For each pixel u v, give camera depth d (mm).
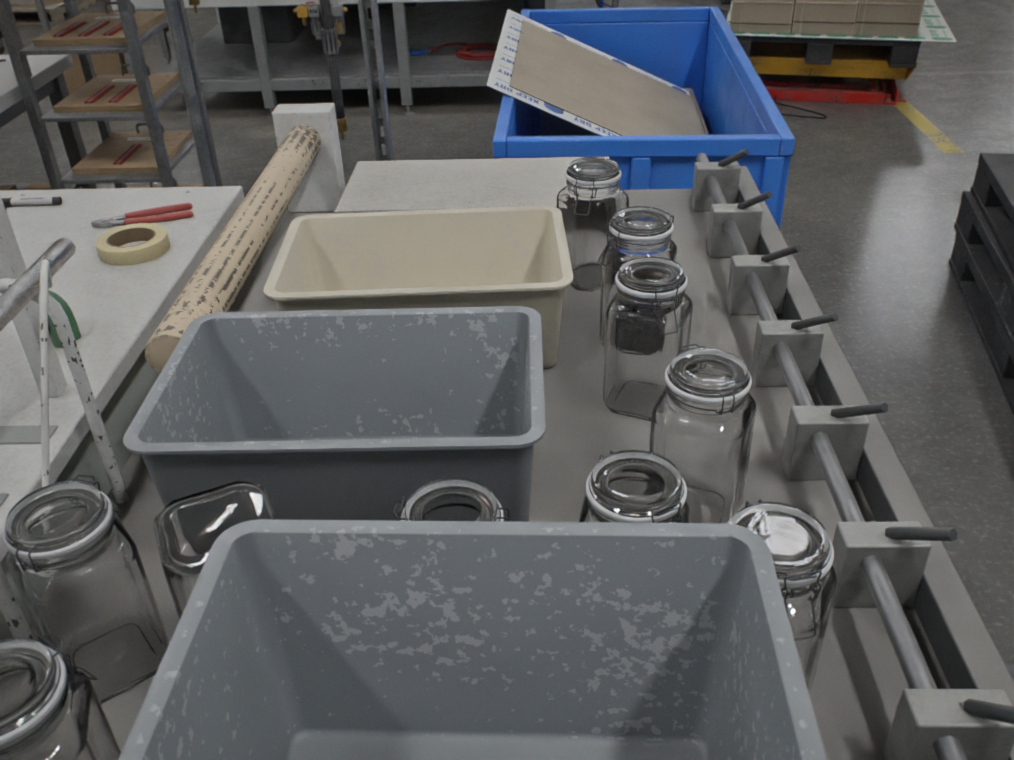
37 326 1166
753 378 1406
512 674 859
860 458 1191
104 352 1309
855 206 4097
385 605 821
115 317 1393
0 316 937
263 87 5293
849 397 1283
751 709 724
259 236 1499
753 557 742
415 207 1835
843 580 1008
